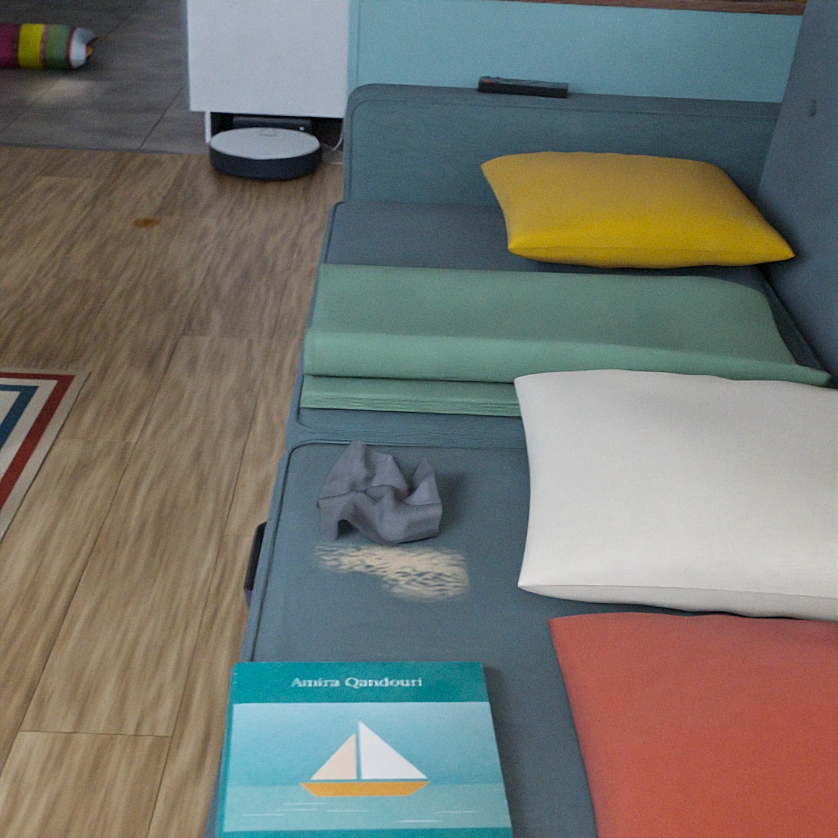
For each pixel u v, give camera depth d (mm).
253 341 2843
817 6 2113
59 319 2899
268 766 985
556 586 1156
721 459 1236
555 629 1085
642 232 1960
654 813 850
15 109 4477
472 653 1159
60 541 2106
